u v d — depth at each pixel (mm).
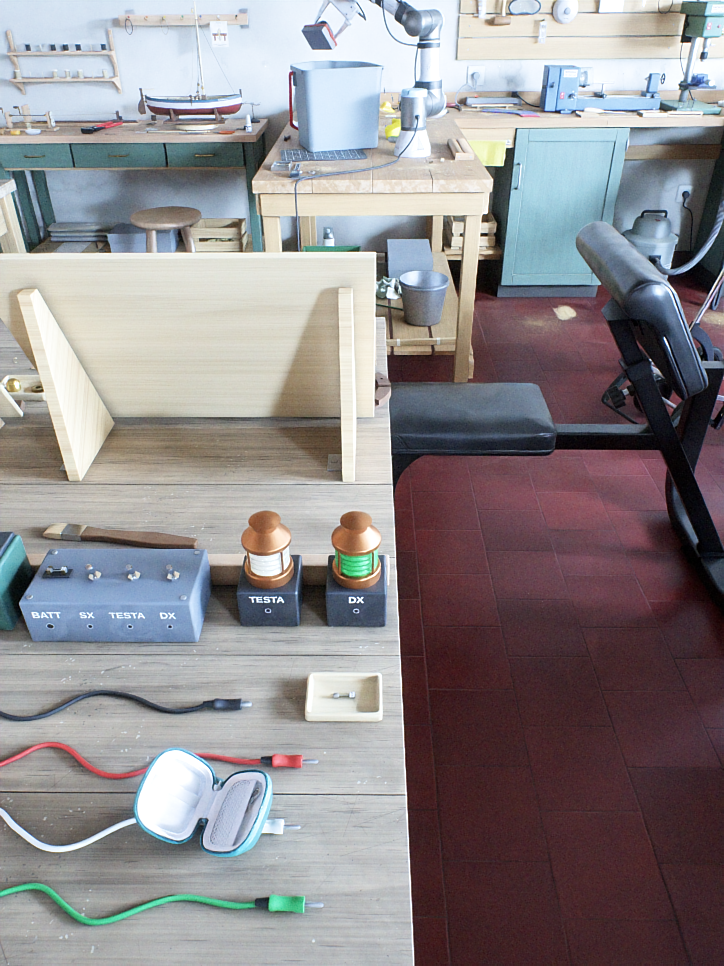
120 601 704
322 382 1021
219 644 730
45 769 614
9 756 625
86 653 722
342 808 583
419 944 1230
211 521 900
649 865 1338
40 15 3507
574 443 1807
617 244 1577
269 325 913
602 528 2174
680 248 4093
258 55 3589
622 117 3283
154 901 521
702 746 1547
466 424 1691
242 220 3810
